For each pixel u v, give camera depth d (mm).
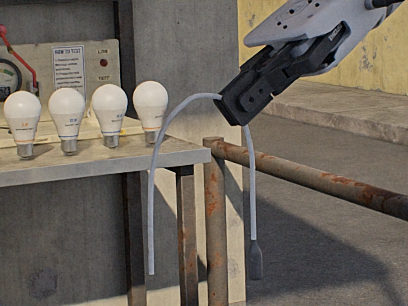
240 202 2205
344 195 1617
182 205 1652
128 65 2000
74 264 2053
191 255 1673
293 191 5348
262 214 4842
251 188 838
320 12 808
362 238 4334
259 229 4551
